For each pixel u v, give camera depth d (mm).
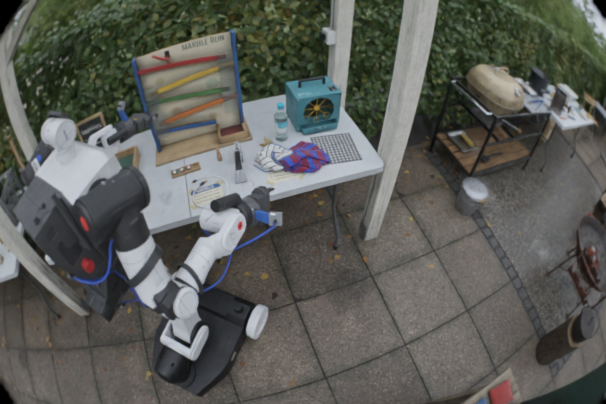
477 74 1849
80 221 452
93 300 703
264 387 1484
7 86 746
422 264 1976
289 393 1468
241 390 1463
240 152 1446
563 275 1845
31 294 1604
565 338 1173
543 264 1931
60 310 1593
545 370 1363
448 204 2295
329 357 1607
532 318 1657
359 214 2221
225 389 1459
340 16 1439
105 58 1254
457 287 1862
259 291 1853
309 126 1621
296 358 1601
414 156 2617
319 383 1509
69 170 510
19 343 1256
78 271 549
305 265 1971
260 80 1808
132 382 1393
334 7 1425
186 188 1364
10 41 513
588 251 1544
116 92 1456
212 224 817
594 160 2975
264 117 1686
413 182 2426
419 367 1546
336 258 2002
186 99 1376
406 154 2628
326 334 1695
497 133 2600
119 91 1456
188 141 1539
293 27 1603
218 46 1225
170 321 1368
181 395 1400
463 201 2143
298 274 1931
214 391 1444
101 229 441
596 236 1579
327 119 1595
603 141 3519
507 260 1974
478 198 2028
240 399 1428
